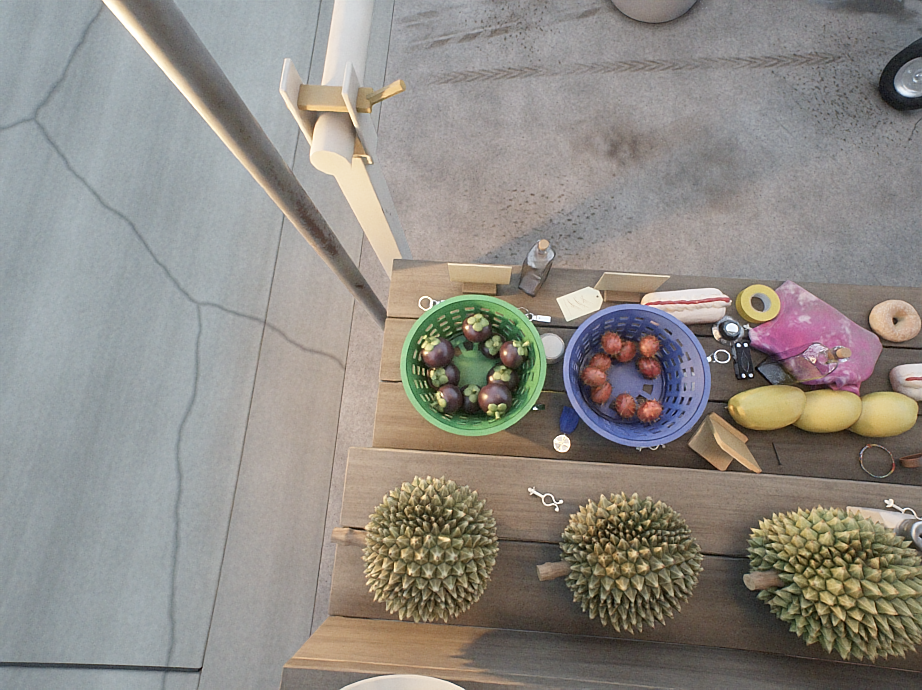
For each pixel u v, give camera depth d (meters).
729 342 0.890
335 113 0.730
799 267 1.753
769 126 1.893
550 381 0.882
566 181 1.849
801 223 1.794
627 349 0.849
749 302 0.893
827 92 1.924
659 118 1.909
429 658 0.549
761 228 1.792
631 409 0.827
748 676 0.568
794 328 0.886
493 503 0.691
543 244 0.748
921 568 0.542
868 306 0.908
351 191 0.907
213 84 0.448
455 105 1.937
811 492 0.689
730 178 1.842
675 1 1.894
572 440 0.858
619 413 0.839
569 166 1.864
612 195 1.832
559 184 1.846
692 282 0.924
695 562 0.559
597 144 1.886
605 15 2.030
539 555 0.674
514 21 2.030
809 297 0.903
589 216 1.813
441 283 0.931
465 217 1.819
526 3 2.051
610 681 0.525
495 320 0.862
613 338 0.827
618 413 0.841
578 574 0.567
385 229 1.061
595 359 0.850
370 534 0.559
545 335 0.882
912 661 0.640
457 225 1.811
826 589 0.527
